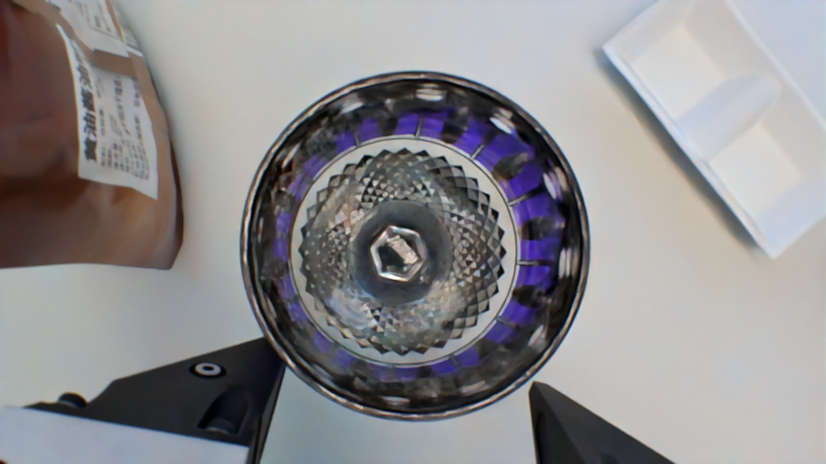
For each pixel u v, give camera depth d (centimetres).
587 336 32.7
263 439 15.0
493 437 32.0
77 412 11.1
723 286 33.3
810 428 33.2
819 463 33.1
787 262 33.6
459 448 31.9
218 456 10.7
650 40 32.6
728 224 33.5
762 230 32.1
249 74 32.2
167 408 11.9
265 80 32.3
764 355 33.3
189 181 31.7
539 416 17.2
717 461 32.8
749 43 31.7
